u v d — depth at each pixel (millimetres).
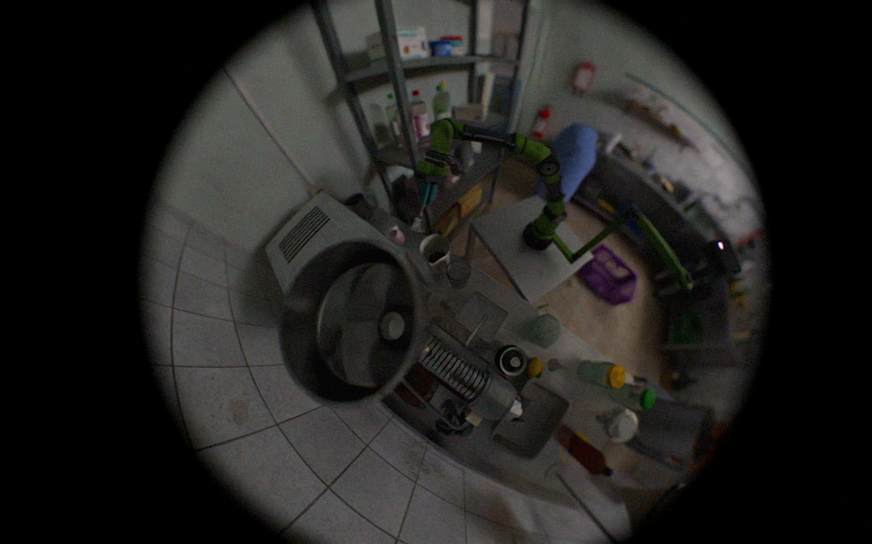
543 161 355
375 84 467
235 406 108
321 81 306
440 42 313
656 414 394
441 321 608
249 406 131
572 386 495
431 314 623
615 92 765
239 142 229
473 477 316
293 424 176
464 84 800
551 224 654
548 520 180
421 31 244
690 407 260
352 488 139
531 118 1628
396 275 251
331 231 377
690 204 894
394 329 322
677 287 1046
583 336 1280
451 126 308
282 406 188
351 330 253
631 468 646
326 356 194
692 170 683
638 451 376
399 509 141
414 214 1073
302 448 149
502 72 1254
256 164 328
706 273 179
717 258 130
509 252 798
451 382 290
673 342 967
